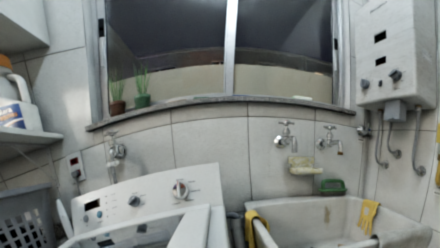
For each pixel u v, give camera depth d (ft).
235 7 1.033
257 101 1.791
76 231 1.101
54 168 0.910
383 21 1.006
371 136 2.623
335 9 1.413
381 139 2.456
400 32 0.949
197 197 1.681
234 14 1.098
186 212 1.355
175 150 1.721
